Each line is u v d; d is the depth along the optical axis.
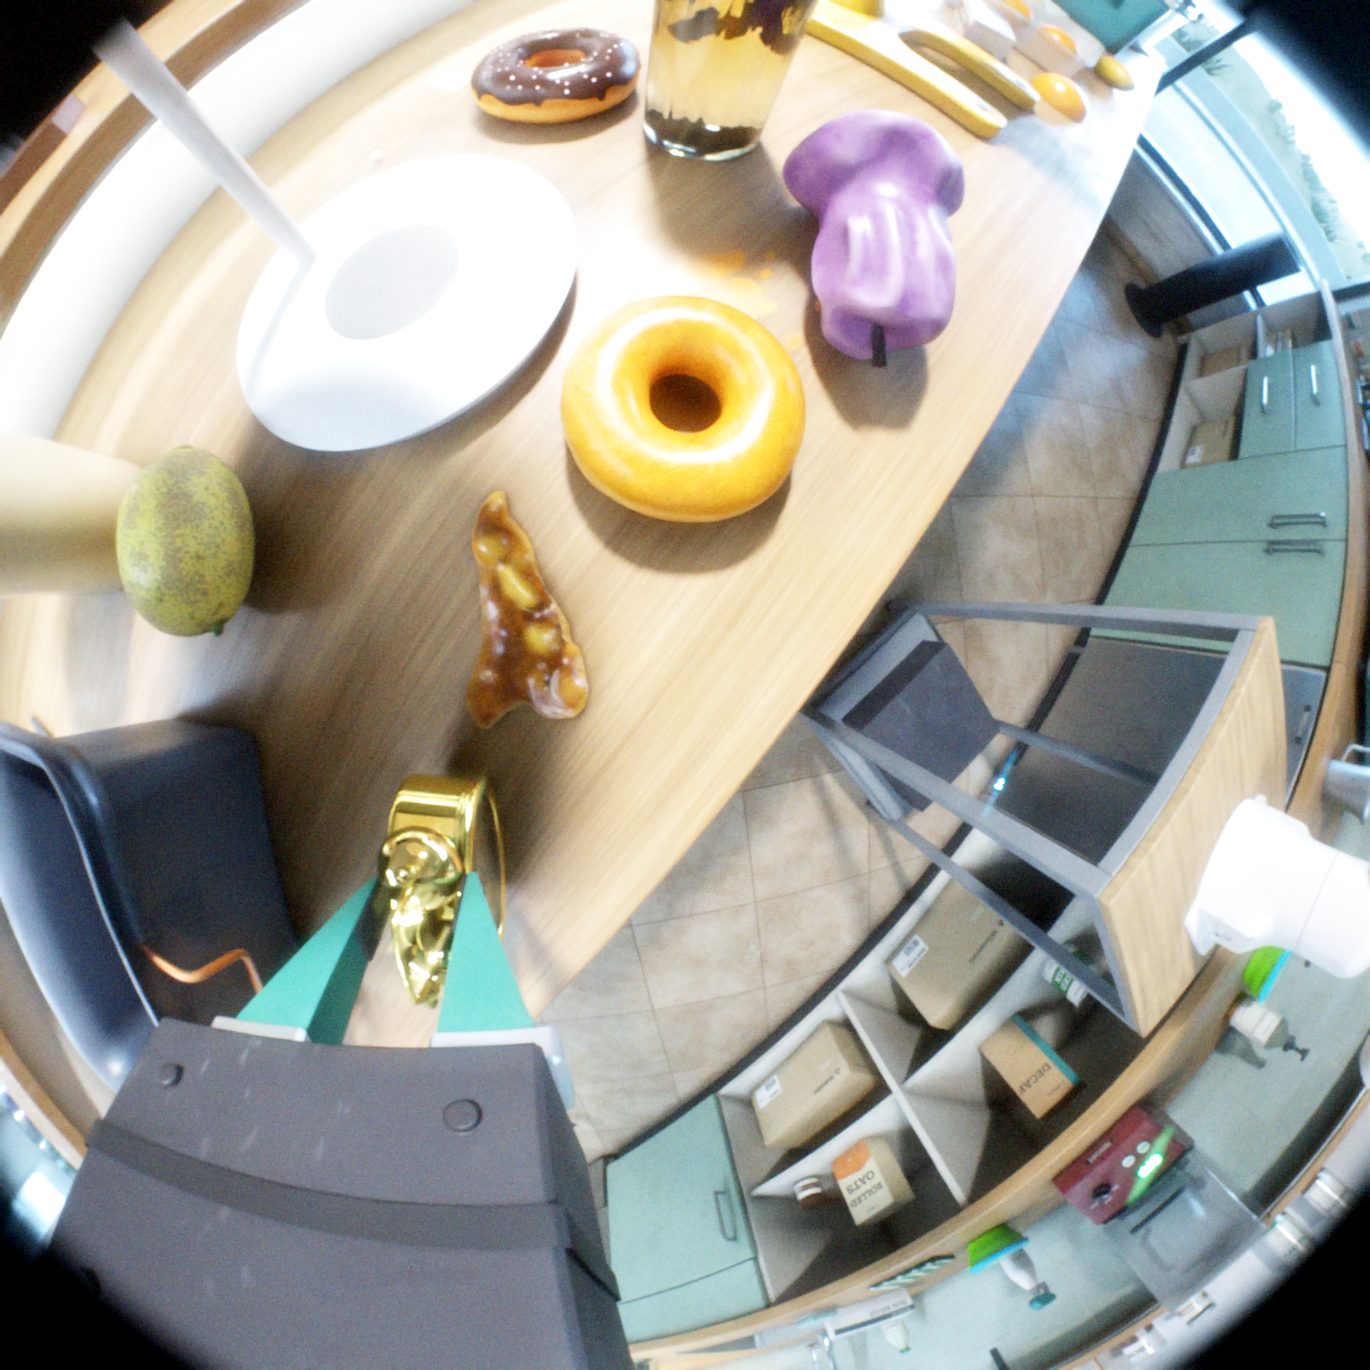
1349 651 0.387
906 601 1.098
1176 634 0.425
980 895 0.758
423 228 0.170
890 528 0.235
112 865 0.087
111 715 0.190
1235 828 0.295
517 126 0.177
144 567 0.128
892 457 0.231
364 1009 0.234
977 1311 0.376
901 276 0.155
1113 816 0.822
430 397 0.185
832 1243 0.723
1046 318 0.231
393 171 0.159
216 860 0.161
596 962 1.219
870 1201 0.672
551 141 0.183
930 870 1.291
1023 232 0.221
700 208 0.201
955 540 1.190
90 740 0.124
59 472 0.105
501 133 0.177
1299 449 0.577
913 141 0.122
